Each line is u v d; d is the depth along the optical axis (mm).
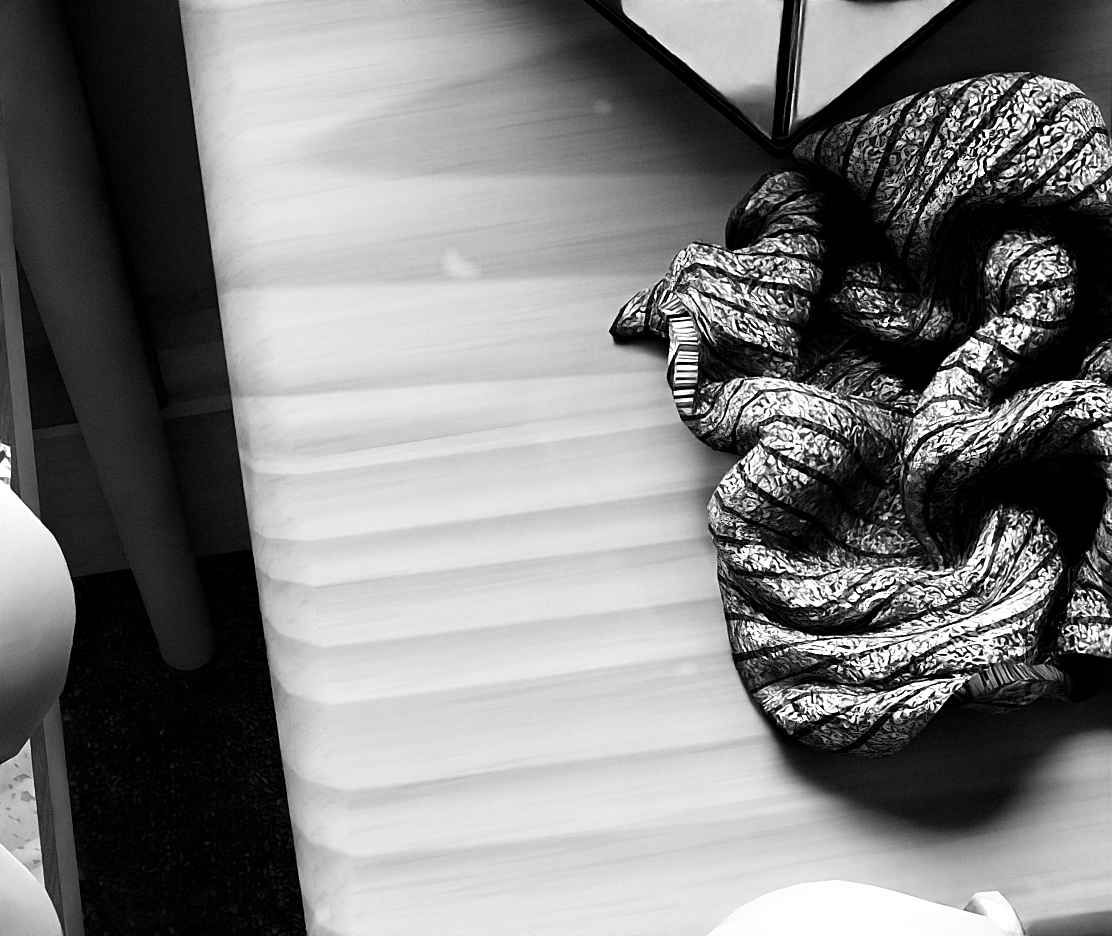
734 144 364
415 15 375
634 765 325
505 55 372
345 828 323
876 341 343
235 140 368
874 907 167
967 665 313
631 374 349
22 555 167
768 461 319
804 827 321
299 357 352
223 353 1060
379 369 350
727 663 331
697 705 329
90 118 887
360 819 323
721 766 325
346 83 370
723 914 317
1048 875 318
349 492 343
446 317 354
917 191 331
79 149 833
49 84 798
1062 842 320
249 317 357
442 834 322
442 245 358
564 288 355
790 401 322
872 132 332
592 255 357
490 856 321
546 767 326
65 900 449
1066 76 368
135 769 1145
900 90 368
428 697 330
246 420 352
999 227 330
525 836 322
